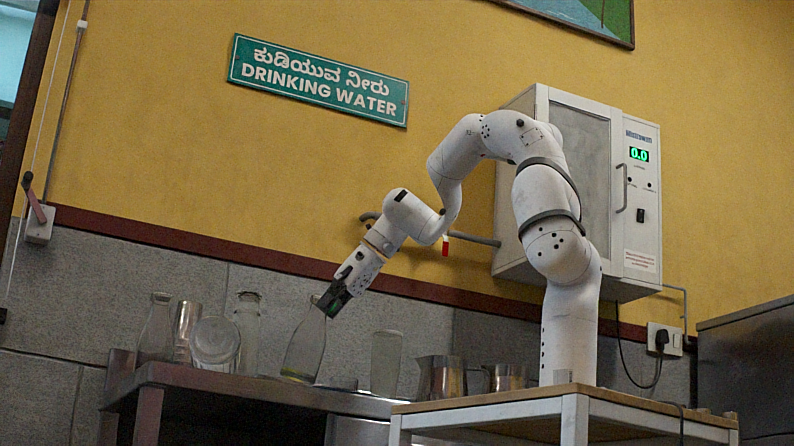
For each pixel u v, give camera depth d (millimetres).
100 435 2122
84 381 2183
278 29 2649
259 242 2462
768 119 3391
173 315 2314
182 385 1772
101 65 2408
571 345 1659
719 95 3312
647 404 1487
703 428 1571
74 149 2323
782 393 2553
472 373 2609
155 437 1745
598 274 1735
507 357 2667
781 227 3272
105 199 2324
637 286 2701
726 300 3071
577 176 2878
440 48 2858
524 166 1749
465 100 2845
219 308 2367
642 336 2875
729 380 2753
